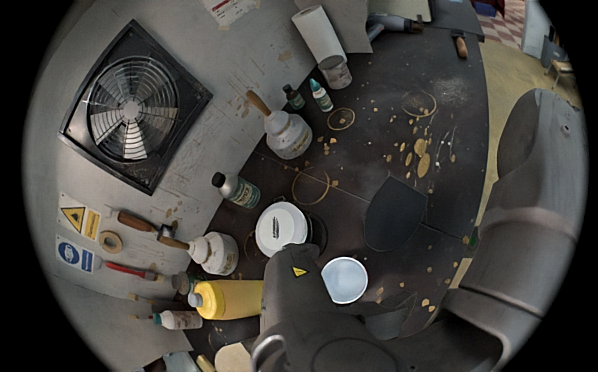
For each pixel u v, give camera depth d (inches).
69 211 6.31
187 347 11.59
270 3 16.58
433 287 8.00
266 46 18.90
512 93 33.38
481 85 11.67
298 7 19.53
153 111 12.82
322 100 18.32
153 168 13.80
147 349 7.06
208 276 16.64
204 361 10.04
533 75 26.92
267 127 16.79
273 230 10.73
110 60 7.38
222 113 18.06
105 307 7.16
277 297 3.13
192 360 11.34
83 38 4.06
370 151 15.08
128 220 11.33
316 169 16.84
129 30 7.46
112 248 9.98
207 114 16.81
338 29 20.52
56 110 4.12
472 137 10.77
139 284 13.16
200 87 14.75
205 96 15.68
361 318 3.27
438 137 12.47
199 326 13.14
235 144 20.47
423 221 10.52
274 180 18.61
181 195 16.84
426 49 17.25
